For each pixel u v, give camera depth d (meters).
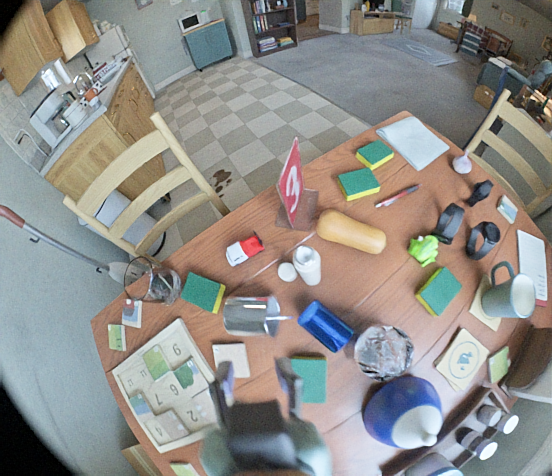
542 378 0.126
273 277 0.361
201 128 1.805
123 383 0.222
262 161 1.504
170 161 1.604
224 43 2.527
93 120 0.601
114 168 0.379
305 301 0.338
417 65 2.461
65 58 0.606
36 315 0.209
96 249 0.818
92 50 1.058
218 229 0.414
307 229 0.405
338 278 0.355
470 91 2.126
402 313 0.315
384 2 3.087
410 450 0.172
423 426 0.142
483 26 3.124
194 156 1.600
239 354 0.282
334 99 1.893
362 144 0.516
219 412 0.070
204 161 1.556
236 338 0.306
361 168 0.476
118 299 0.328
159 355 0.265
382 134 0.531
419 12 3.759
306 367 0.262
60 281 0.432
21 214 0.277
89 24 0.714
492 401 0.183
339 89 2.000
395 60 2.519
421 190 0.438
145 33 1.737
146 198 0.495
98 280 0.716
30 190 0.361
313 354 0.291
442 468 0.102
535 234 0.354
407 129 0.533
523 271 0.308
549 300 0.262
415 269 0.352
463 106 1.888
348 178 0.433
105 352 0.255
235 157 1.547
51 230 0.479
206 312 0.328
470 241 0.362
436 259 0.358
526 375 0.161
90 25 0.743
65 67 0.658
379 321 0.312
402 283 0.342
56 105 0.410
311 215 0.420
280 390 0.259
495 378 0.208
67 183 0.644
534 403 0.135
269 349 0.297
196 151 1.631
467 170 0.432
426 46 3.138
